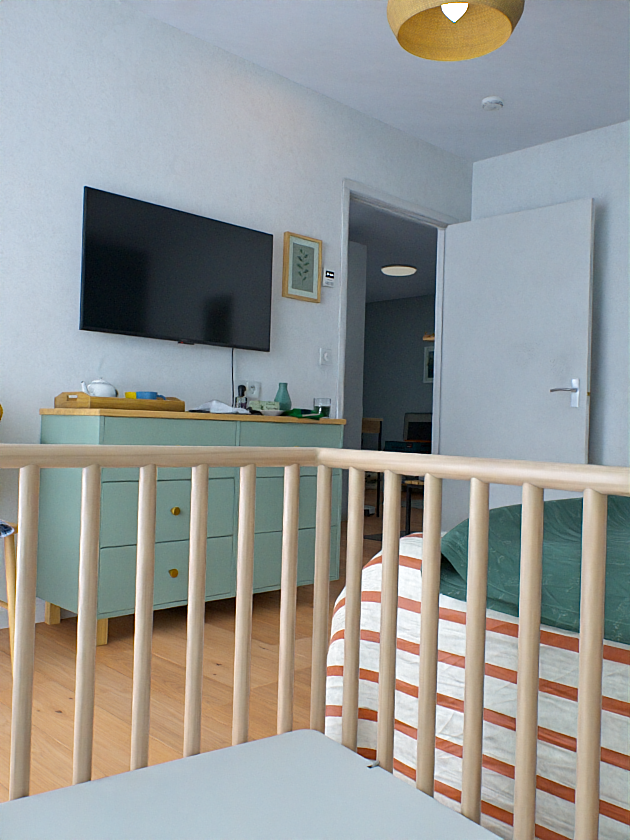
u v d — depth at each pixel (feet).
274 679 7.714
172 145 10.927
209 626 9.673
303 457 3.596
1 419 9.298
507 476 2.711
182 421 9.316
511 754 3.756
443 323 15.637
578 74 12.001
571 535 4.577
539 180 14.924
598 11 10.210
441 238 15.682
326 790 3.001
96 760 5.751
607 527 4.975
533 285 14.094
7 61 9.285
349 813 2.827
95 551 3.038
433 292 31.100
